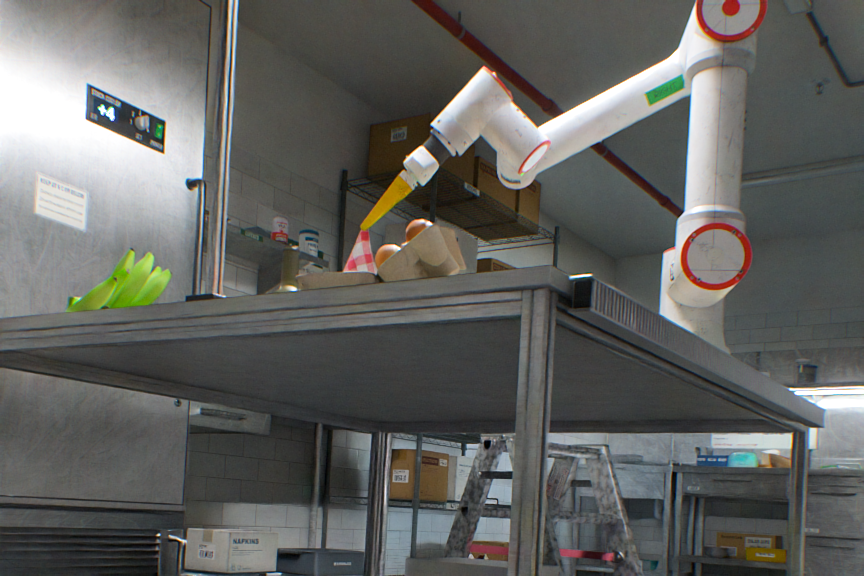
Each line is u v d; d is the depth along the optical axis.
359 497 4.517
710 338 1.828
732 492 6.276
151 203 2.769
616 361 1.692
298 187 4.463
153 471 2.796
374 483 3.064
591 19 3.960
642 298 7.258
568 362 1.728
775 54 4.184
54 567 2.562
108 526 2.676
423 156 1.825
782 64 4.268
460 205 4.944
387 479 4.274
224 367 2.037
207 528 4.059
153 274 1.912
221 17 1.538
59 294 2.534
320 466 4.520
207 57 2.929
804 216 6.241
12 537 2.456
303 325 1.388
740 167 1.737
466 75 4.496
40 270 2.489
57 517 2.546
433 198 4.371
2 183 2.402
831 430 6.469
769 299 6.746
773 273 6.743
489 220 5.164
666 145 5.192
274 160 4.330
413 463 4.496
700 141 1.735
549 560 3.002
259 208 4.260
